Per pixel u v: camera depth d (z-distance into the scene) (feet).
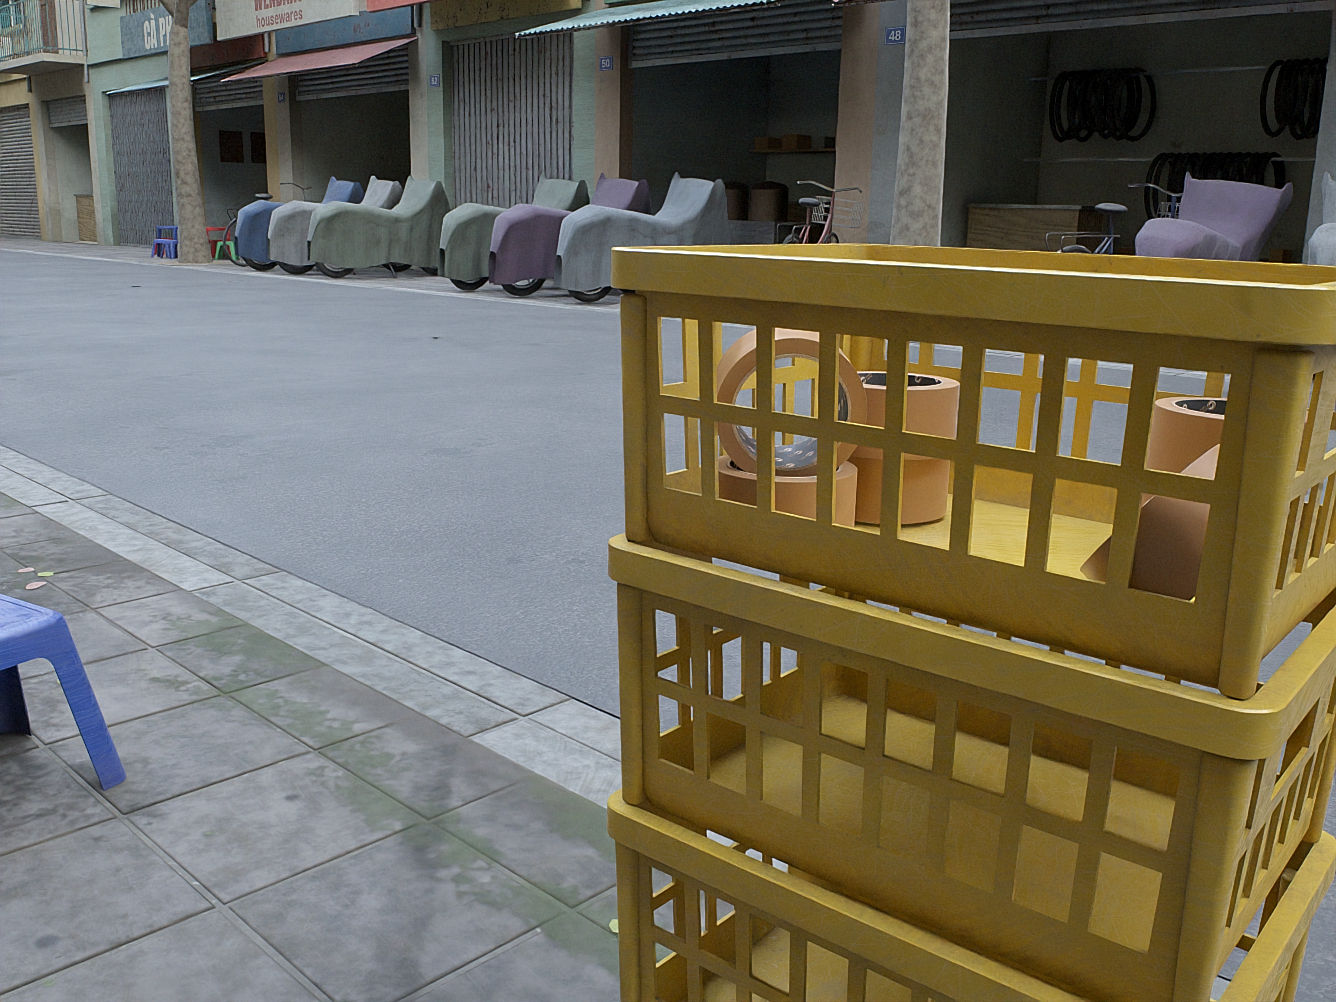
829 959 3.313
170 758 5.866
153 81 59.073
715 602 2.496
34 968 4.214
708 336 2.450
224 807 5.408
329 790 5.589
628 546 2.659
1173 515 1.931
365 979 4.226
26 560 8.986
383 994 4.147
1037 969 2.231
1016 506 3.047
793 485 2.495
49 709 6.386
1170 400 2.598
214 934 4.460
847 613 2.283
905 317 2.141
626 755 2.813
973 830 2.730
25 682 6.718
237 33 50.463
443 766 5.858
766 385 2.379
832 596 2.343
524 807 5.480
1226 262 2.655
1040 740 3.128
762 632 2.485
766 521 2.452
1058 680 2.022
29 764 5.759
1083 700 1.999
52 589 8.351
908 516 2.809
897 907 2.417
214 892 4.737
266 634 7.566
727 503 2.512
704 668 2.615
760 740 2.555
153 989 4.131
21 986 4.126
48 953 4.303
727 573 2.477
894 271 2.091
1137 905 2.436
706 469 2.530
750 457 2.569
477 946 4.433
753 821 2.617
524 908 4.683
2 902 4.607
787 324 2.314
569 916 4.644
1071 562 2.564
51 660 5.311
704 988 3.179
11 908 4.570
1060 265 2.901
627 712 2.781
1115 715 1.966
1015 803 2.174
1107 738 2.029
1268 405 1.752
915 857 2.611
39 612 5.406
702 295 2.438
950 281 2.024
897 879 2.390
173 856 4.991
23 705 5.970
